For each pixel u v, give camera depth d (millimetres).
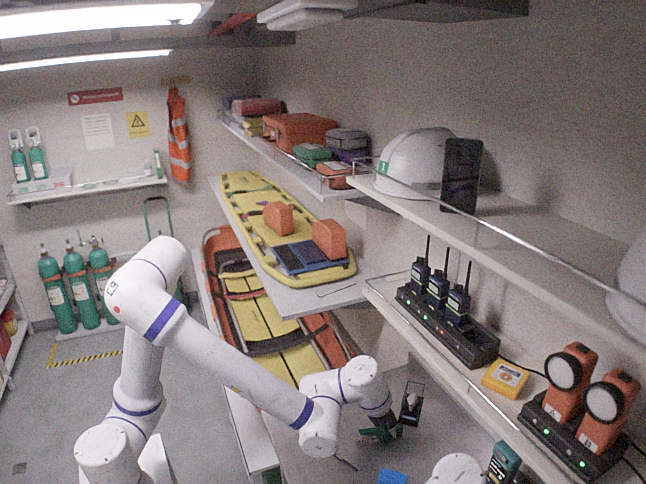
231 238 3430
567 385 668
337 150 1533
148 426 1175
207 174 3248
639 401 694
